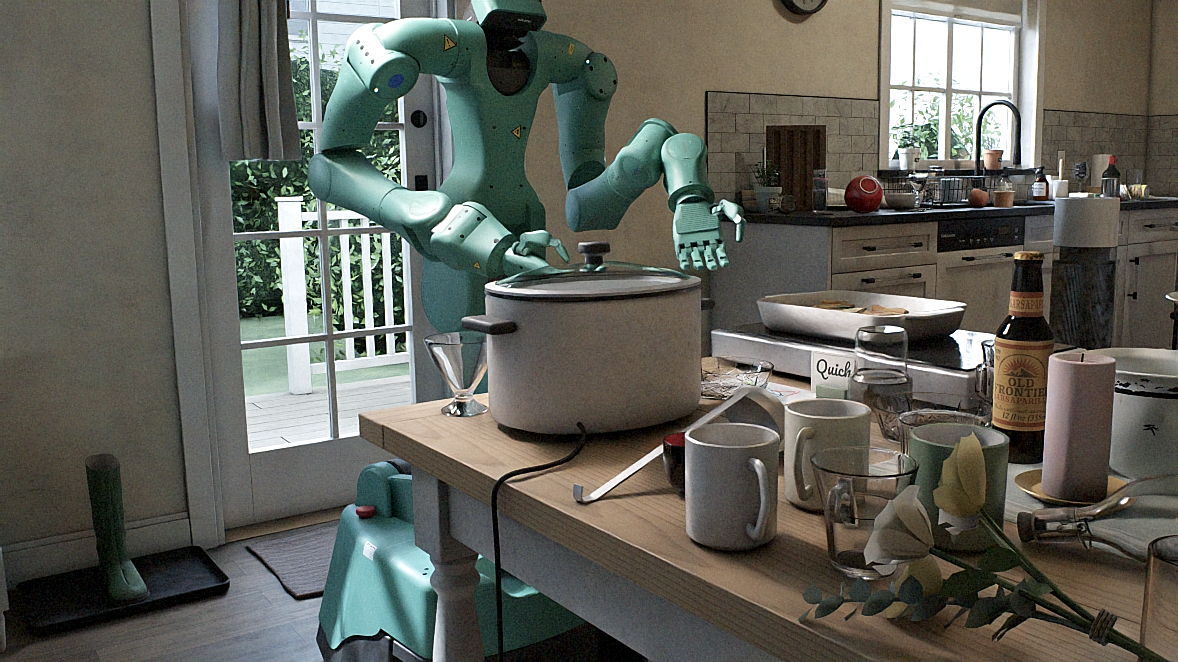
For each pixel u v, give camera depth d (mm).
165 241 2750
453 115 1822
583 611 1033
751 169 3980
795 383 1516
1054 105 5199
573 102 1955
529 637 1791
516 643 1778
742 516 831
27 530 2626
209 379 2861
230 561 2804
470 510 1228
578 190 1942
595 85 1936
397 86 1674
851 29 4234
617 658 2138
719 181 3889
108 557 2574
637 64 3608
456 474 1139
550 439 1217
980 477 636
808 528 894
